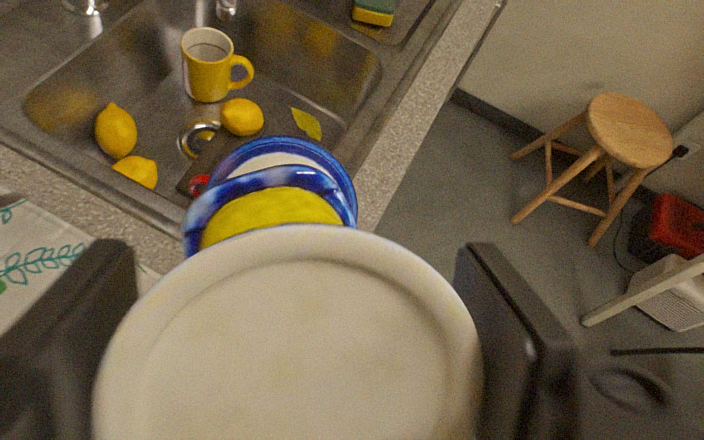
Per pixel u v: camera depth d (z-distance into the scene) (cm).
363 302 8.9
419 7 90.0
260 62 91.7
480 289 9.6
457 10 91.6
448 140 201.5
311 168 13.1
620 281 186.3
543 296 174.7
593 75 180.5
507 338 8.4
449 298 8.8
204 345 8.6
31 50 64.4
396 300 9.0
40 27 66.6
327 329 8.9
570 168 167.3
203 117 85.7
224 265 8.0
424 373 9.4
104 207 56.5
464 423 9.5
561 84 188.2
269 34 86.6
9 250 51.5
